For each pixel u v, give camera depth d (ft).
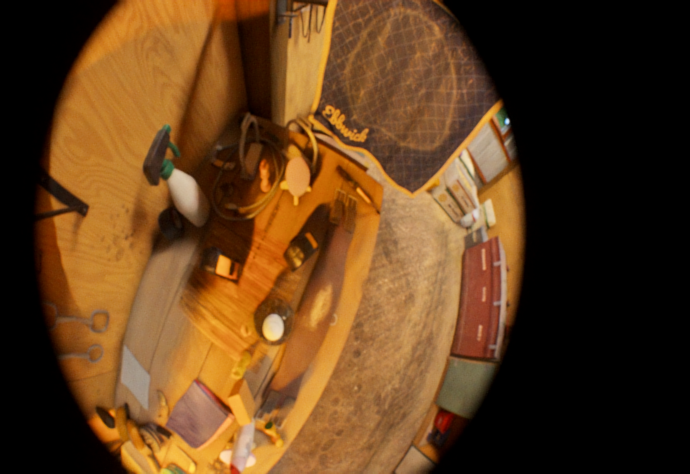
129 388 0.737
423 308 3.549
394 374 3.018
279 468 2.158
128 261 0.950
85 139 0.308
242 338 1.055
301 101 3.648
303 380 0.965
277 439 0.736
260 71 1.318
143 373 0.845
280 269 1.208
